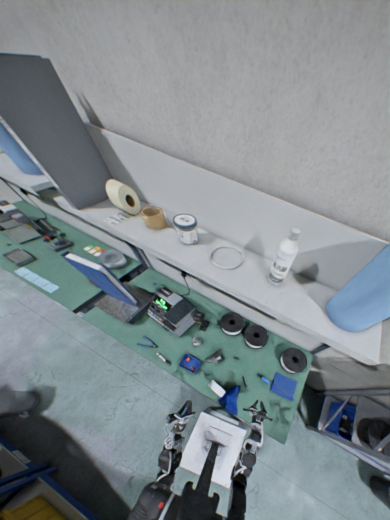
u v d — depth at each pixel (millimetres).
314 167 372
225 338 1039
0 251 1151
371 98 271
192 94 375
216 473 997
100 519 1152
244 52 296
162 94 402
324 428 1363
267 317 997
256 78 313
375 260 358
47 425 1365
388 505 1237
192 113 402
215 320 1095
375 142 304
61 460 1273
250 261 607
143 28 332
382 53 239
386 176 331
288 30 260
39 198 1213
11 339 1659
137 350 932
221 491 1301
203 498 465
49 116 476
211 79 342
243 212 525
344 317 463
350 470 1476
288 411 874
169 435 608
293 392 921
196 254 589
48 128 484
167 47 336
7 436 1302
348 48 248
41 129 474
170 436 605
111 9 333
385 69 247
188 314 928
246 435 1508
